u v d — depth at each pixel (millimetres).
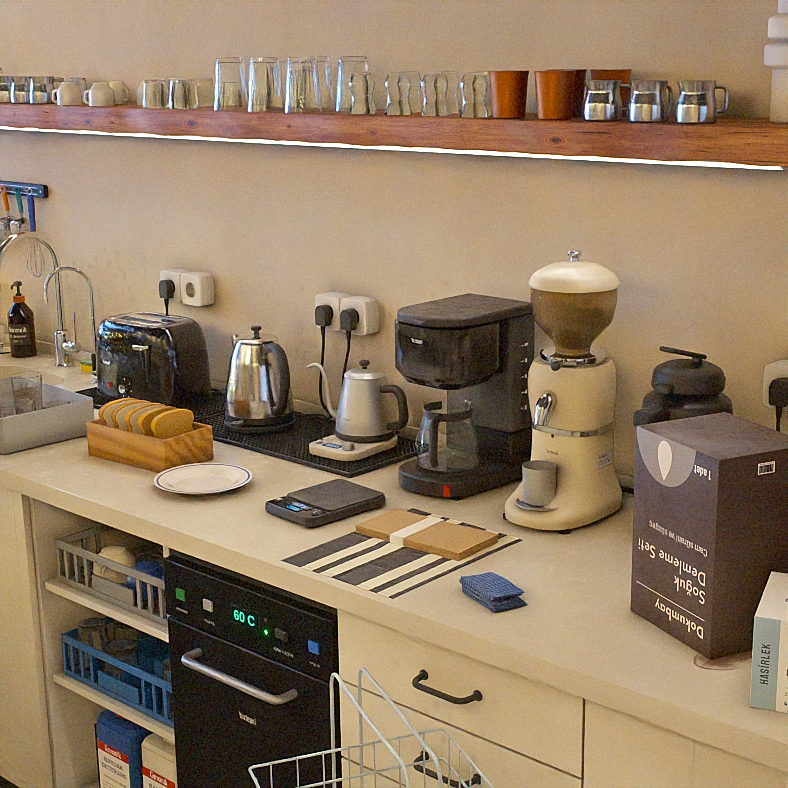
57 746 3046
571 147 2338
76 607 3024
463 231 2841
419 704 2178
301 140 2788
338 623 2273
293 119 2790
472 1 2710
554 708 1985
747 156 2123
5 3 3793
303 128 2775
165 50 3372
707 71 2396
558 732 1989
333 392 3204
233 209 3317
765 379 2387
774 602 1811
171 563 2563
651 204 2525
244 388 3044
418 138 2572
